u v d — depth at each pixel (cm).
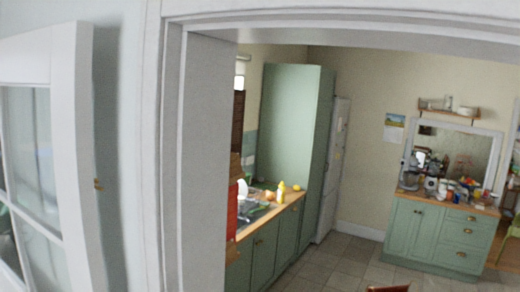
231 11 47.4
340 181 418.0
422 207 314.4
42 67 57.8
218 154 76.5
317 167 331.7
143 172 62.4
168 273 68.4
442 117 341.3
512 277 308.3
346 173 412.1
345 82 392.8
